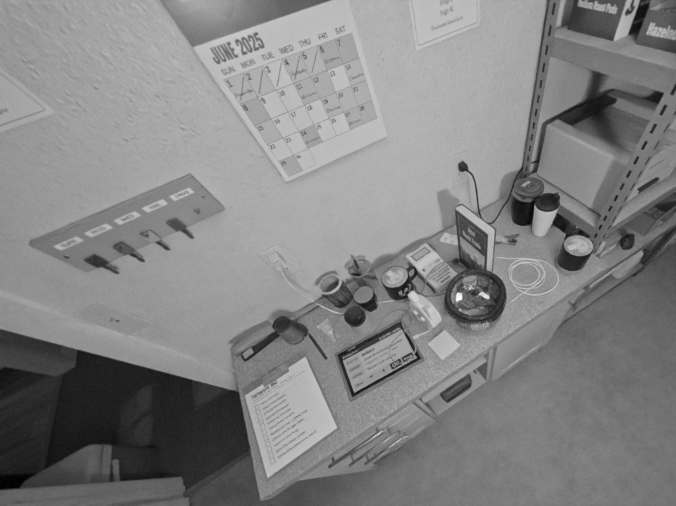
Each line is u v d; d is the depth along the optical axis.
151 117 0.466
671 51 0.568
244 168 0.588
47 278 0.543
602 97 0.953
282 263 0.758
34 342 1.966
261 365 0.856
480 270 0.810
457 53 0.653
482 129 0.845
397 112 0.675
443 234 1.048
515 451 1.431
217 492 1.515
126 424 1.796
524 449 1.431
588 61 0.660
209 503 1.492
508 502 1.325
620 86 1.044
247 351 0.879
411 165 0.801
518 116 0.884
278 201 0.673
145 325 0.710
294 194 0.682
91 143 0.451
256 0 0.432
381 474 1.457
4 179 0.430
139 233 0.559
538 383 1.592
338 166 0.691
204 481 1.550
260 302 0.859
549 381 1.590
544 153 0.983
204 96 0.482
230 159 0.564
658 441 1.374
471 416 1.547
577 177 0.919
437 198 0.948
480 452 1.450
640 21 0.629
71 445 1.770
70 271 0.554
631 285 1.841
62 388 2.009
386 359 0.801
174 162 0.522
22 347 1.876
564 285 0.863
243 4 0.428
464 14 0.603
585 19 0.657
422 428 1.349
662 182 0.972
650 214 1.299
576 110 0.932
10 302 0.527
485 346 0.793
